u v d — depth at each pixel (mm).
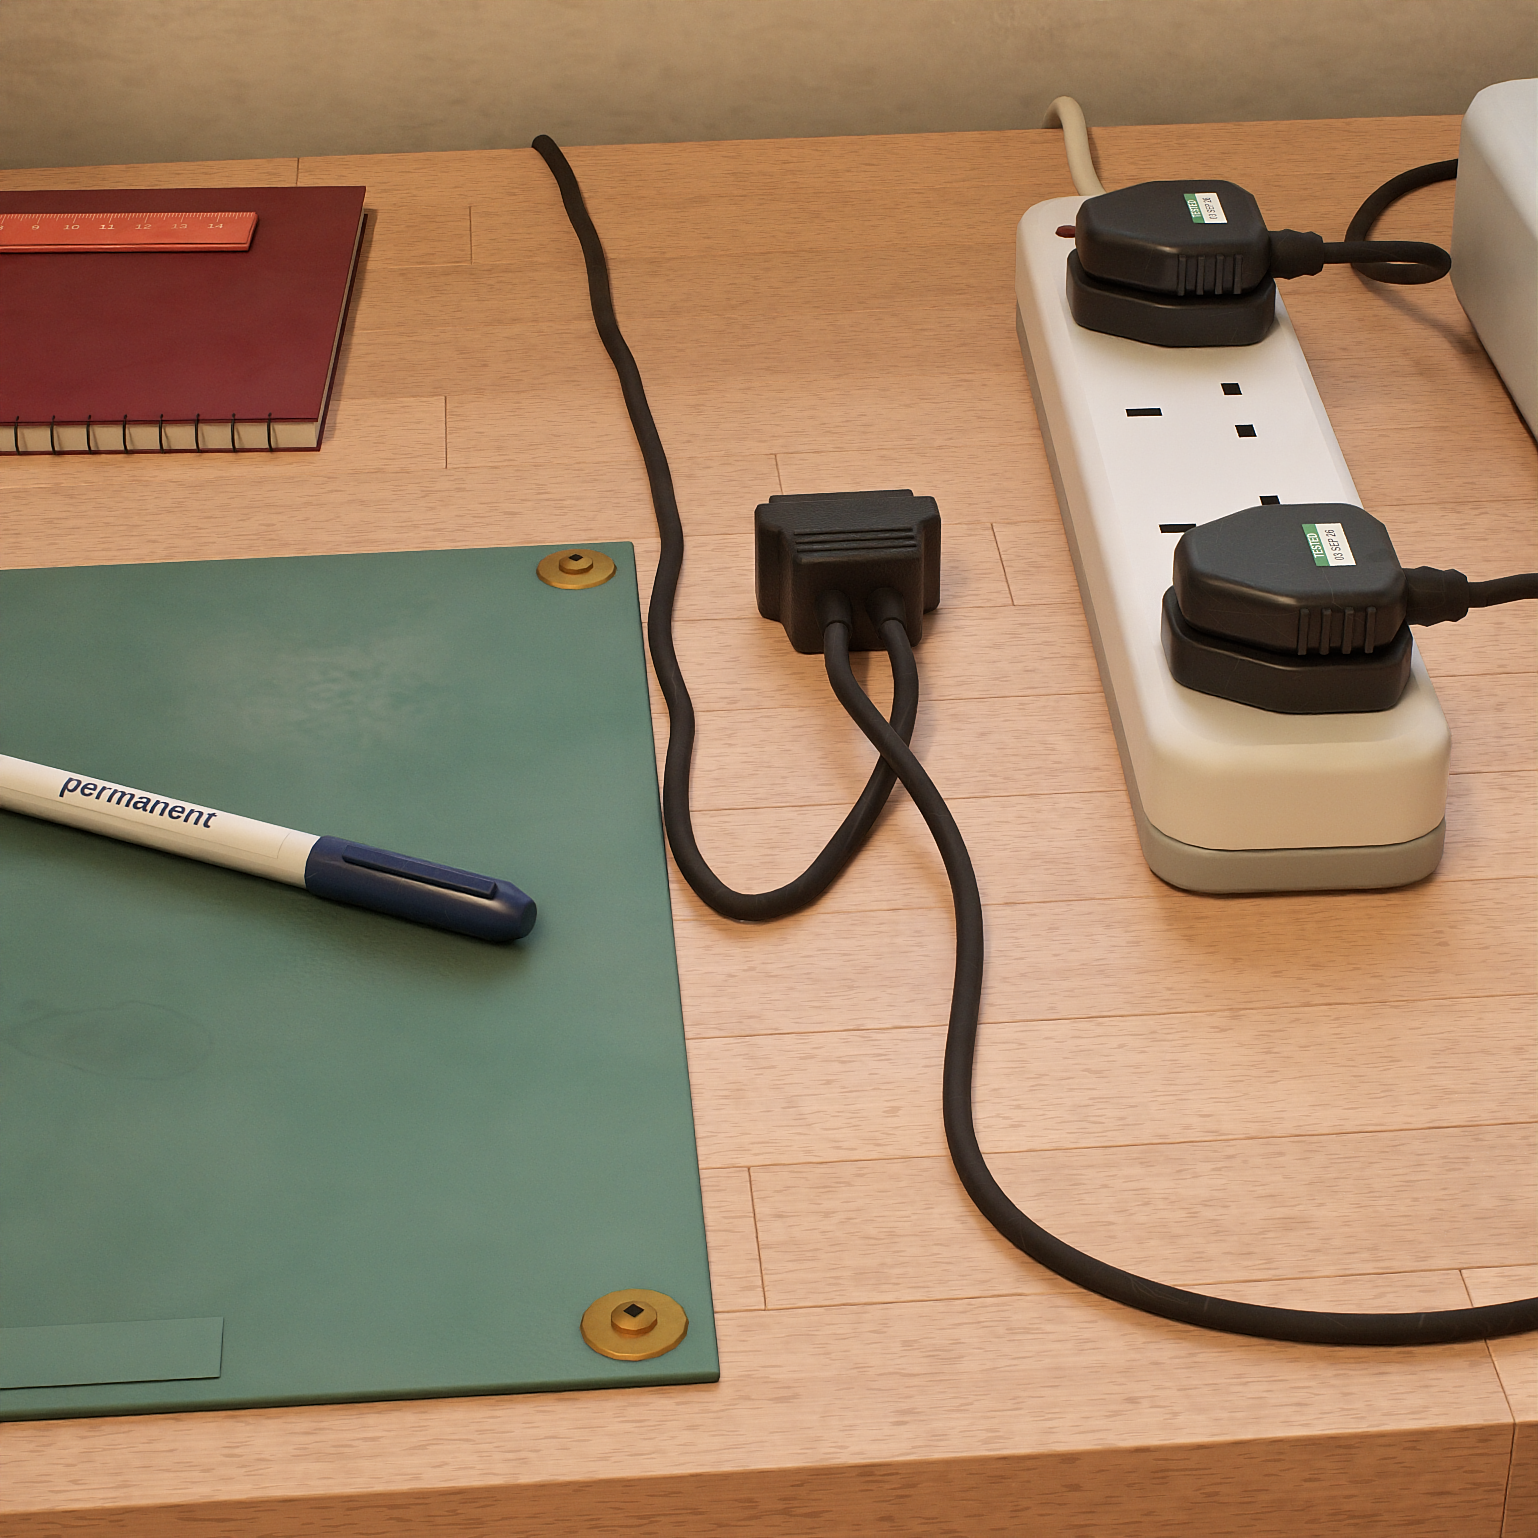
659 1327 659
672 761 816
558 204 1087
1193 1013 744
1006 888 782
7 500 934
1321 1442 640
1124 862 790
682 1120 712
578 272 1047
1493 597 786
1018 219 1075
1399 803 766
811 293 1033
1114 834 800
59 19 1115
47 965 757
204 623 875
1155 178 1100
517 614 877
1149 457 872
